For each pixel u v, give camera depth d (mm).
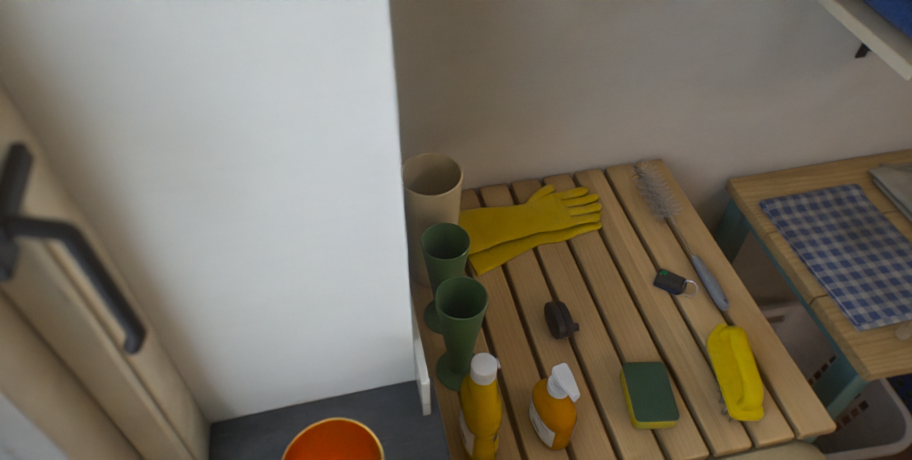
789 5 1195
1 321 418
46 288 426
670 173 1380
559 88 1212
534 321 1135
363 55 429
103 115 421
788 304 1932
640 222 1289
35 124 416
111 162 448
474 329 936
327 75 434
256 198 499
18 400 423
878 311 1271
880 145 1557
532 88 1198
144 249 513
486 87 1172
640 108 1296
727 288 1187
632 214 1303
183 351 618
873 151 1568
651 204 1321
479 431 881
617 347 1117
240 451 697
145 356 550
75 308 446
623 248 1245
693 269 1214
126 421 558
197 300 570
